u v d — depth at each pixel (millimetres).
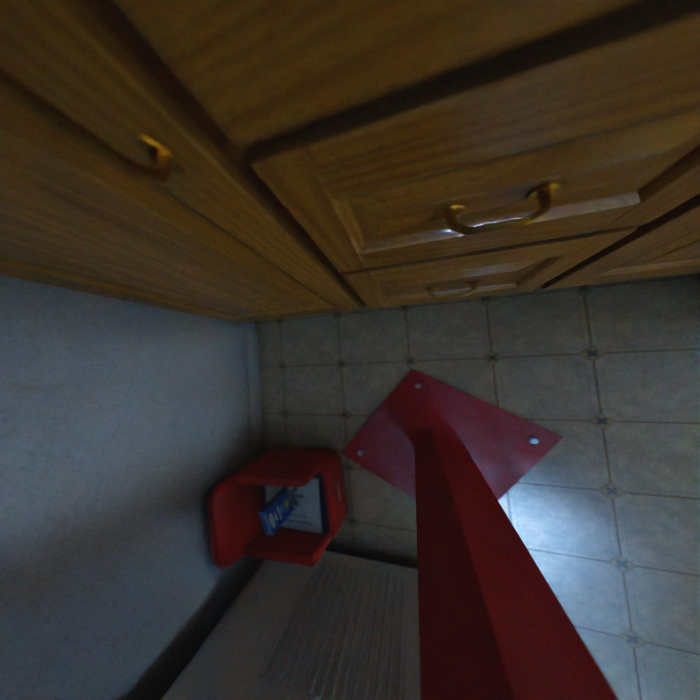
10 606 279
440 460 406
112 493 380
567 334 527
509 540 256
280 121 116
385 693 355
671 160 156
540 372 539
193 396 534
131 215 182
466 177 163
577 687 138
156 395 458
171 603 451
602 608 492
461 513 267
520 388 549
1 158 130
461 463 429
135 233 206
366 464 634
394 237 240
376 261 283
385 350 644
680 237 256
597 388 508
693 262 339
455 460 431
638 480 483
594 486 503
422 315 619
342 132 124
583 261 333
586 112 118
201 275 304
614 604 487
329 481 581
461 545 223
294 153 134
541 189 169
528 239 245
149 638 411
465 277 356
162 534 446
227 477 561
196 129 126
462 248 259
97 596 353
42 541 307
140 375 434
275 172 146
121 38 94
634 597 478
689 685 451
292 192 163
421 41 89
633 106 116
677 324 475
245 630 448
